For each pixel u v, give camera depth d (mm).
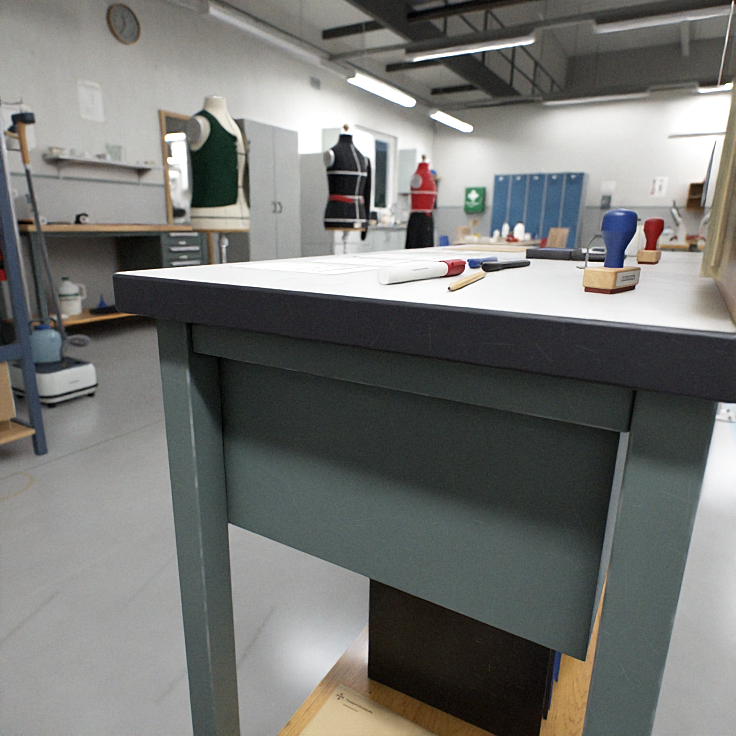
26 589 1415
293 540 598
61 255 4454
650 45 17188
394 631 864
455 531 487
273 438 578
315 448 551
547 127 9205
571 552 435
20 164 4083
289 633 1279
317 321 422
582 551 430
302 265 658
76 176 4465
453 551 493
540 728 828
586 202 9157
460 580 496
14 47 3932
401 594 840
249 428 594
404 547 521
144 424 2562
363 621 1321
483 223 10127
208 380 583
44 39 4098
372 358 445
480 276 539
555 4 14121
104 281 4822
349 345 413
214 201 2704
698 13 5126
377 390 496
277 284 471
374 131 8482
